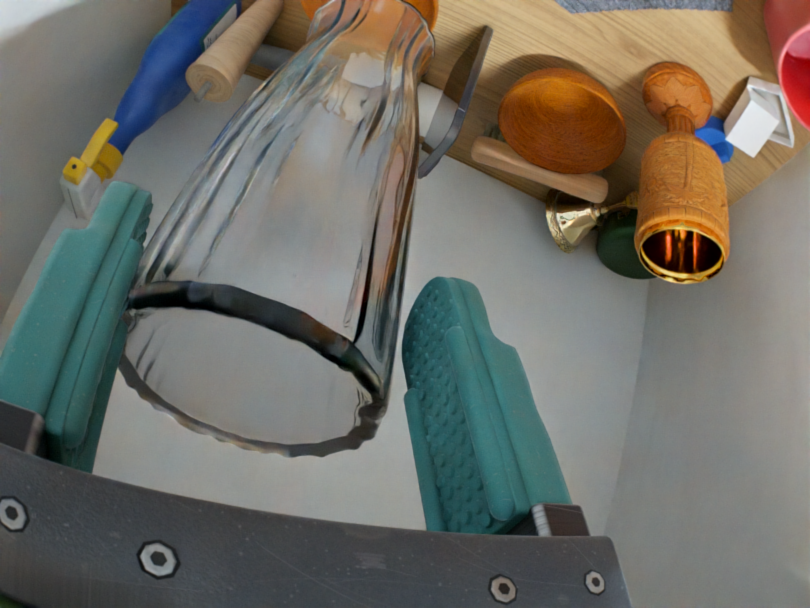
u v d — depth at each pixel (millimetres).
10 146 357
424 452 125
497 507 93
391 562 63
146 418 469
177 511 57
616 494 548
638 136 496
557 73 419
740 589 290
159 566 50
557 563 72
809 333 335
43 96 374
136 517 54
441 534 70
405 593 60
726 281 492
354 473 500
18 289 470
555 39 433
